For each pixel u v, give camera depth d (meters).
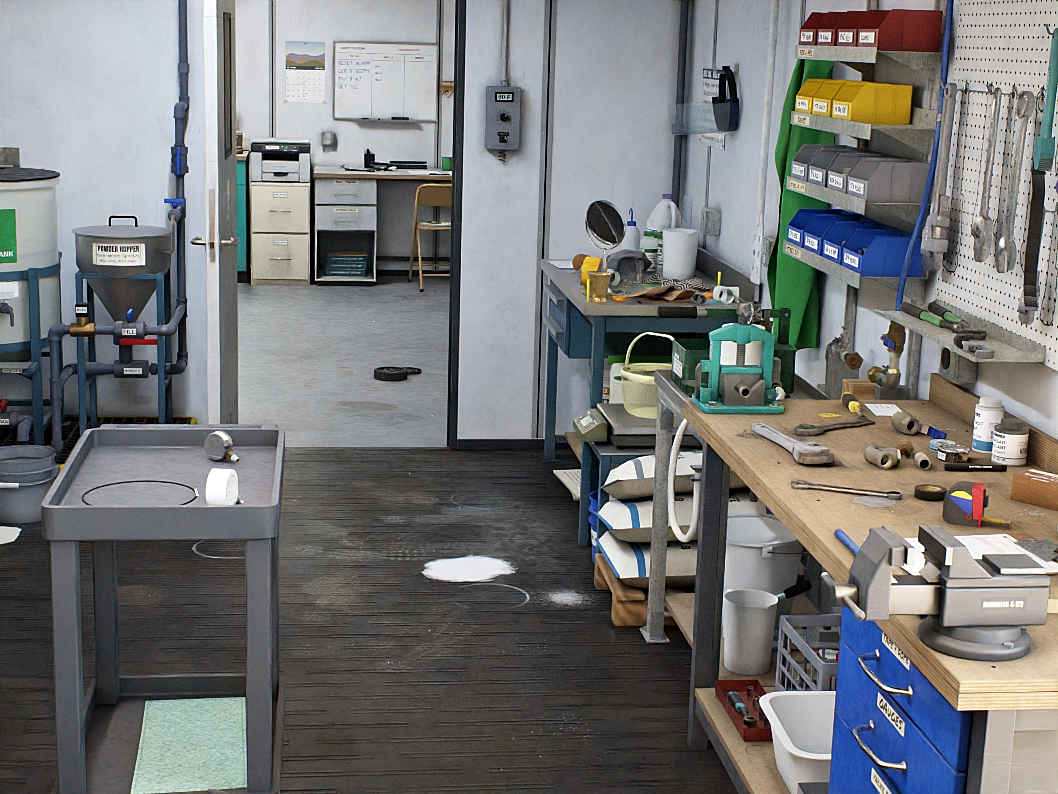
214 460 3.803
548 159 7.026
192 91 6.797
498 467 6.960
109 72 6.743
